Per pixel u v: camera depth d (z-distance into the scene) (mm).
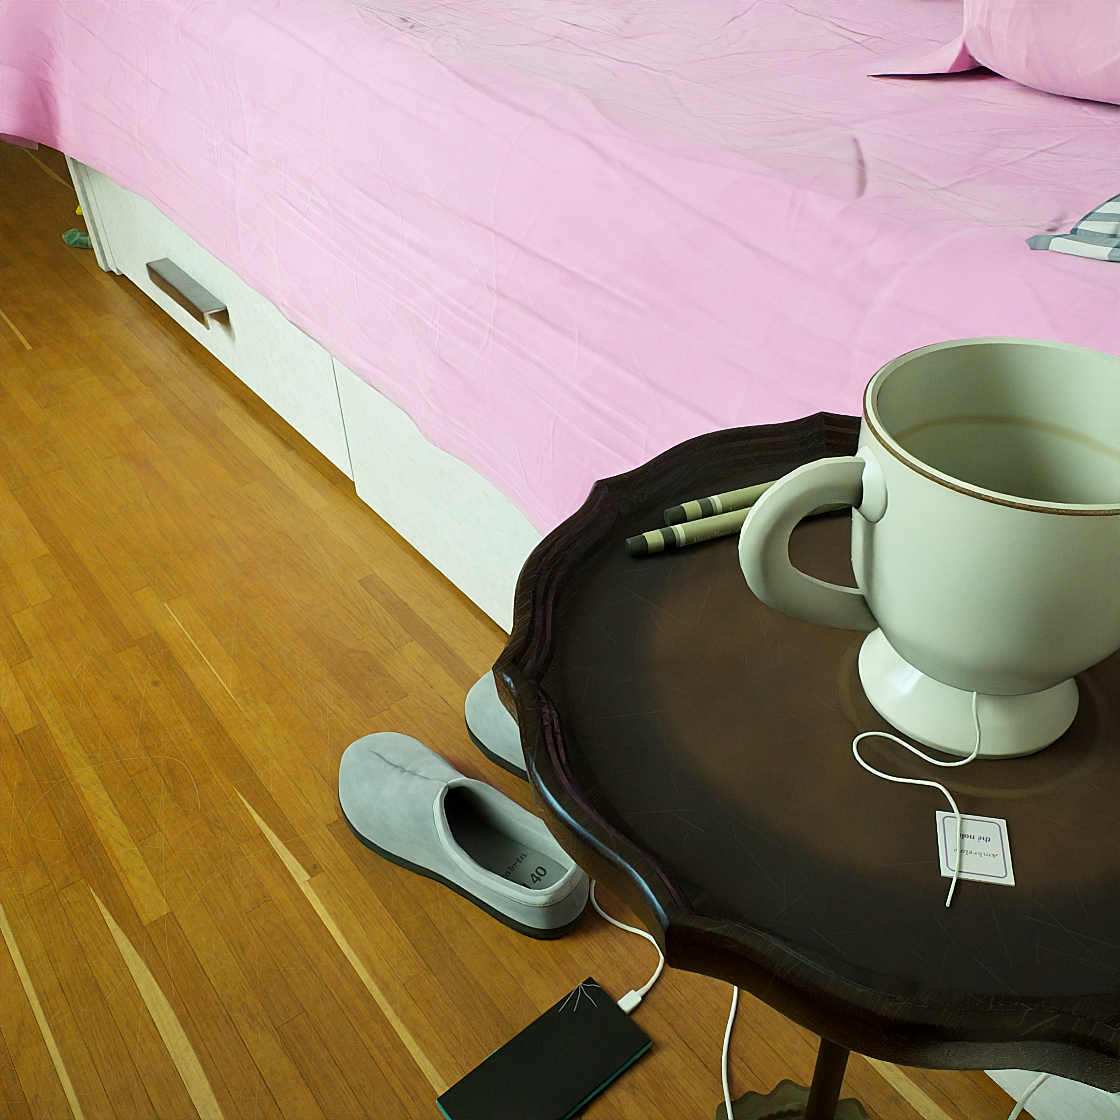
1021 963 327
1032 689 367
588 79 944
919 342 619
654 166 766
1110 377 374
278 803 1023
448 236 942
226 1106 805
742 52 1011
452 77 929
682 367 756
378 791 962
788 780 384
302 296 1235
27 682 1162
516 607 442
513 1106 789
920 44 1014
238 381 1663
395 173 973
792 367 689
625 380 805
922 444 405
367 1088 811
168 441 1534
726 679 424
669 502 518
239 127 1233
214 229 1401
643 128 796
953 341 385
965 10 861
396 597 1252
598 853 349
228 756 1071
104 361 1727
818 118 848
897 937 335
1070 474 399
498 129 865
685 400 759
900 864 356
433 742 1076
